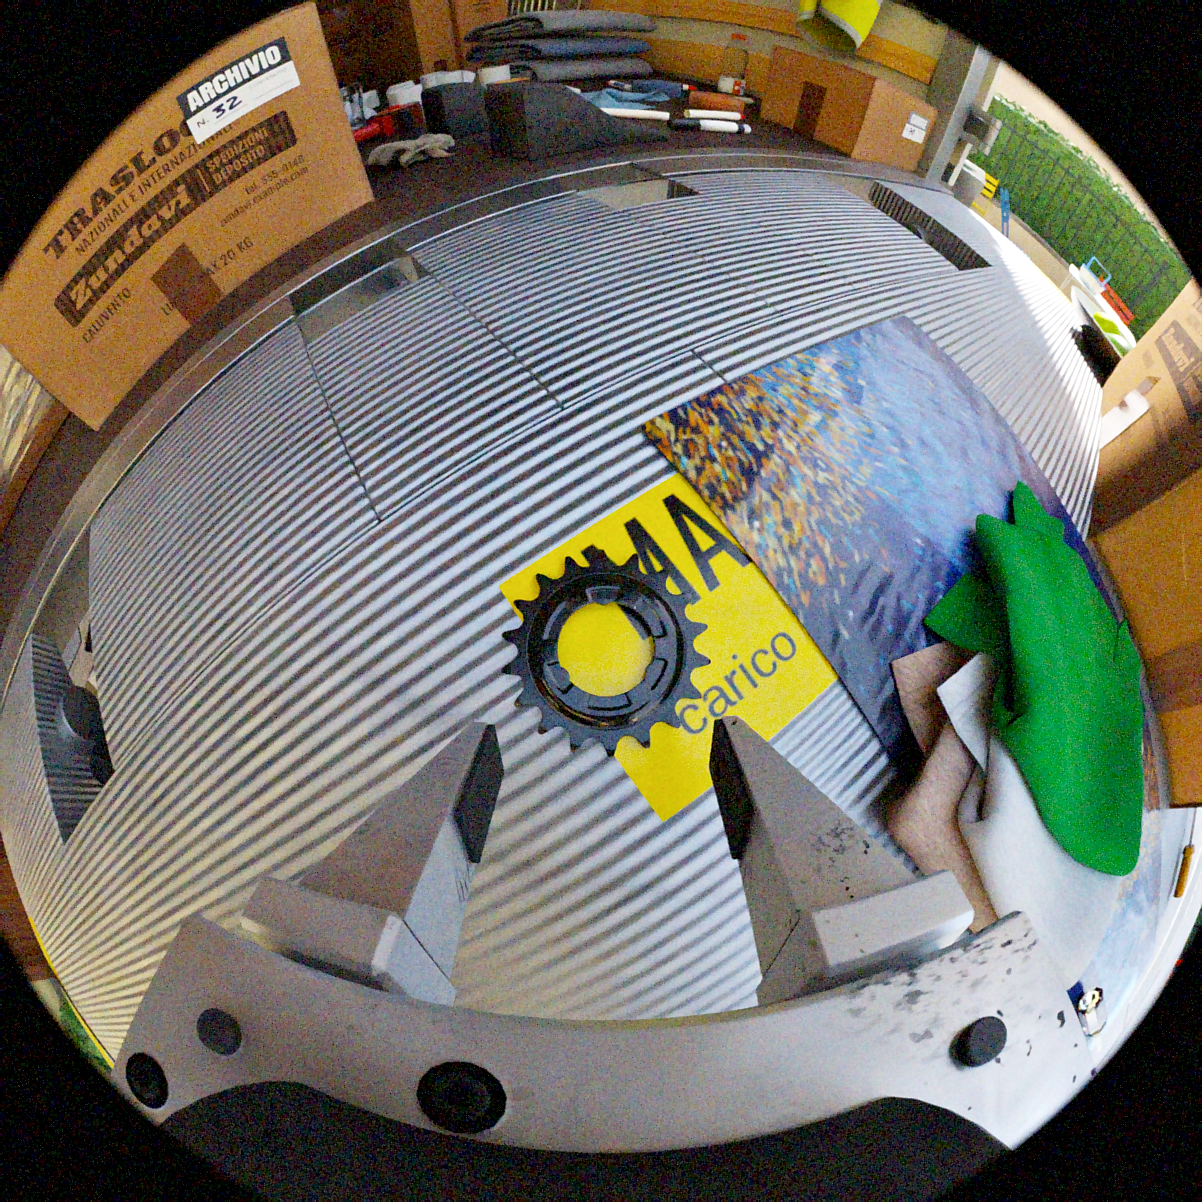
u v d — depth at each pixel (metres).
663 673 0.160
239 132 0.111
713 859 0.148
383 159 0.296
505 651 0.169
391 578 0.177
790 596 0.172
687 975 0.134
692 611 0.172
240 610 0.173
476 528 0.182
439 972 0.056
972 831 0.108
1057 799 0.103
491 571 0.177
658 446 0.189
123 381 0.222
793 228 0.261
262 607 0.174
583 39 0.414
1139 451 0.138
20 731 0.140
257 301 0.248
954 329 0.235
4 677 0.151
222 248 0.212
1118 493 0.158
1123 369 0.194
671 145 0.323
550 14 0.300
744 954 0.136
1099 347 0.241
